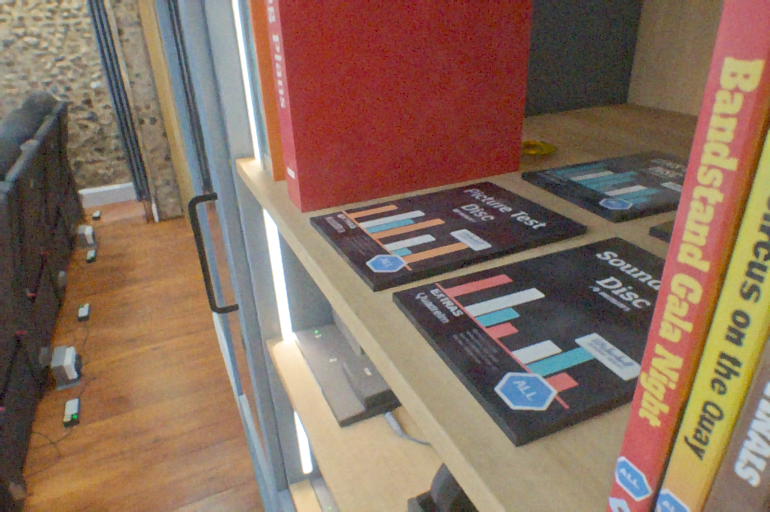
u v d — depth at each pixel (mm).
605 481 205
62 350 2423
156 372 2442
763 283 115
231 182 675
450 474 450
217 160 656
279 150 552
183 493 1825
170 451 2001
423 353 284
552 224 417
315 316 801
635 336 278
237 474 1894
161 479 1882
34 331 2332
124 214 4342
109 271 3403
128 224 4136
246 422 1429
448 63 480
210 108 628
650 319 292
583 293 320
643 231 416
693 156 121
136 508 1774
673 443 152
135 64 3683
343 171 478
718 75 111
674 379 140
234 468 1919
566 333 283
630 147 641
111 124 4399
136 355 2566
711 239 122
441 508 455
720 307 127
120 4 3504
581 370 255
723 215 118
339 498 524
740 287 121
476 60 491
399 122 483
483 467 213
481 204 462
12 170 2204
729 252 123
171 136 3618
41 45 3968
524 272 347
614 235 411
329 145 462
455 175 534
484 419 238
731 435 134
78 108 4245
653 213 445
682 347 136
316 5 411
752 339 121
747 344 122
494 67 503
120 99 3898
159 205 4143
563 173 533
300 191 468
